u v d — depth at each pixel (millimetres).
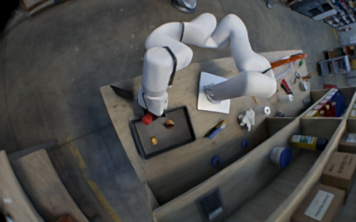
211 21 470
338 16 3956
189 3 1443
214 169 784
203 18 448
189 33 431
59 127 997
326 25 4475
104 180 1217
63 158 1015
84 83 1103
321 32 3968
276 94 1038
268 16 2355
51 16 800
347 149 416
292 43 2775
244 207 546
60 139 1003
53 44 886
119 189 1289
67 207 868
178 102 669
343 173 317
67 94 1026
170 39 350
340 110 1030
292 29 2810
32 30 698
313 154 703
